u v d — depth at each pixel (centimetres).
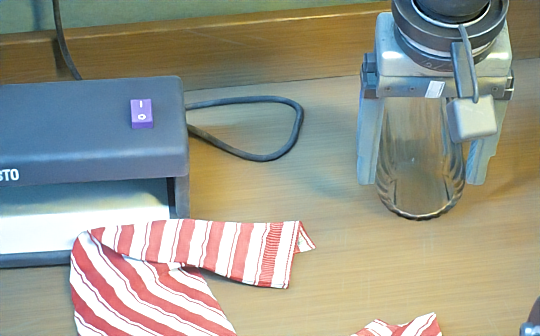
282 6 110.6
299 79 112.9
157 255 91.6
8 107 93.5
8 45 106.1
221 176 102.3
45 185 98.9
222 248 93.3
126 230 92.4
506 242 96.3
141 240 92.2
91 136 91.2
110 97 94.5
